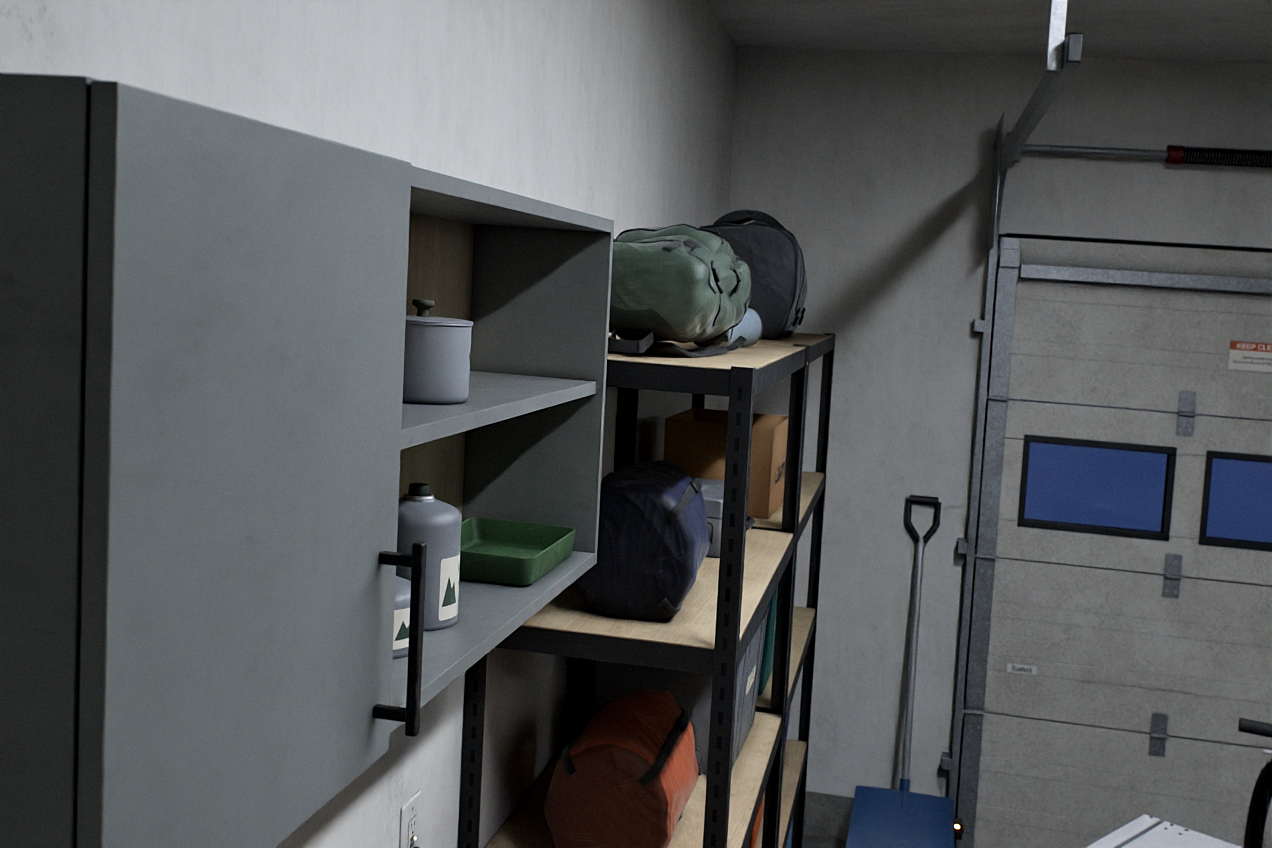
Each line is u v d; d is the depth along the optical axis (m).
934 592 5.061
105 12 1.178
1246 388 4.738
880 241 5.012
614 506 2.348
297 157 0.982
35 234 0.774
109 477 0.777
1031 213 4.894
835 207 5.037
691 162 4.222
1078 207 4.859
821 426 4.505
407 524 1.591
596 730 2.441
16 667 0.797
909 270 4.997
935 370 5.003
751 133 5.082
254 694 0.974
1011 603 4.956
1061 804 4.970
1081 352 4.842
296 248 0.991
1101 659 4.904
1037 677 4.956
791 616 3.399
